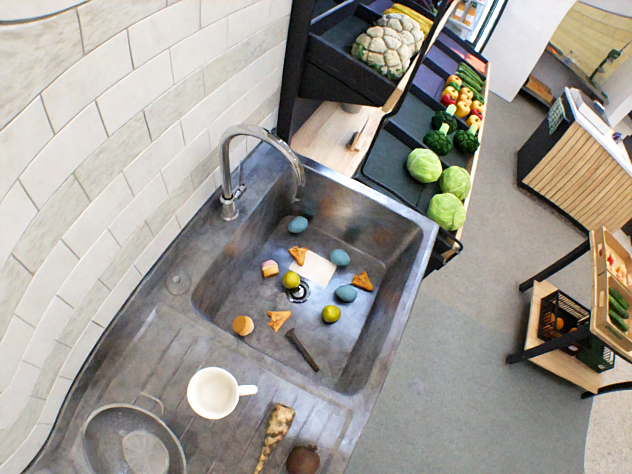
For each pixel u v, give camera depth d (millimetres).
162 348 694
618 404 1655
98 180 428
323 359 1013
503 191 2469
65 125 317
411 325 1774
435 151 1304
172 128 539
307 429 663
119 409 526
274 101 890
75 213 409
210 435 621
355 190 1007
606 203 2060
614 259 1248
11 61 189
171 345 700
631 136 1797
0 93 192
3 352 304
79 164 374
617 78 2487
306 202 1160
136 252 622
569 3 1971
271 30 651
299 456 580
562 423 1560
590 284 2182
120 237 548
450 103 1473
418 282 880
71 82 283
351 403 700
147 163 524
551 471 1374
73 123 326
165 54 416
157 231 665
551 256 2229
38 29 194
